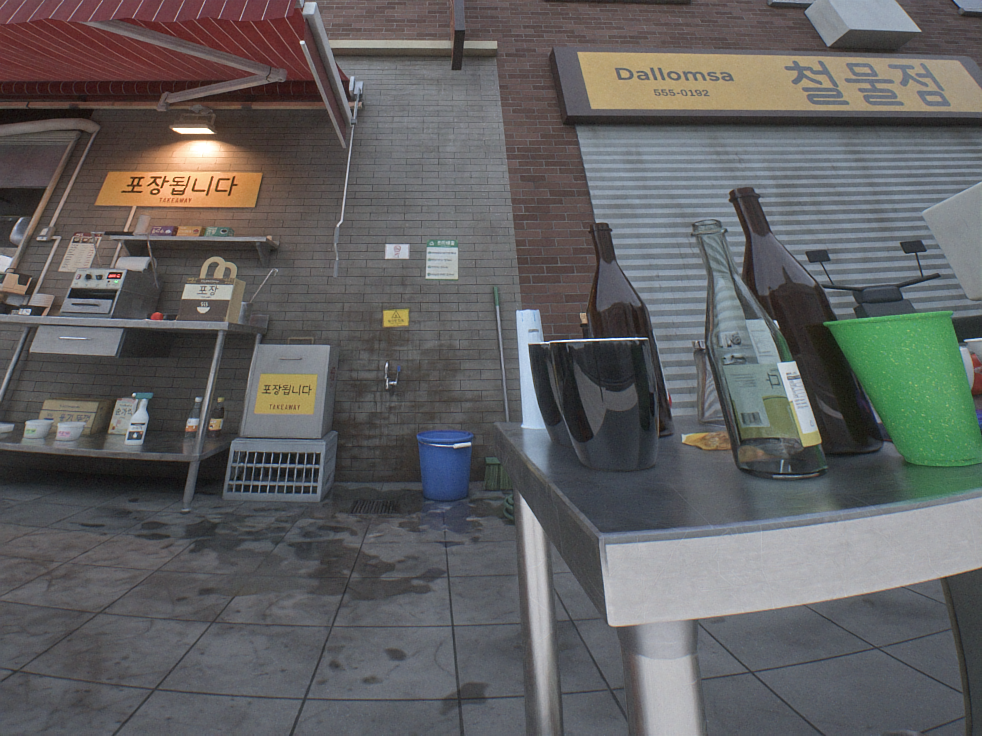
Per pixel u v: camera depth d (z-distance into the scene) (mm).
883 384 287
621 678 785
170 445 2012
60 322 2128
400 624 1011
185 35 2643
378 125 3576
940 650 710
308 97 3586
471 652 897
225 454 2322
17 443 1845
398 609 1080
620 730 645
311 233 3058
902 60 3916
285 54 2916
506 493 2067
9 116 3559
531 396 521
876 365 292
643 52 3881
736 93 3639
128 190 3202
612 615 182
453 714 707
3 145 3454
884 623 847
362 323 2734
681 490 260
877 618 871
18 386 2461
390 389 2530
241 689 759
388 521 1720
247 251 2976
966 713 315
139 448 1918
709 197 3247
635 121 3575
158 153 3391
